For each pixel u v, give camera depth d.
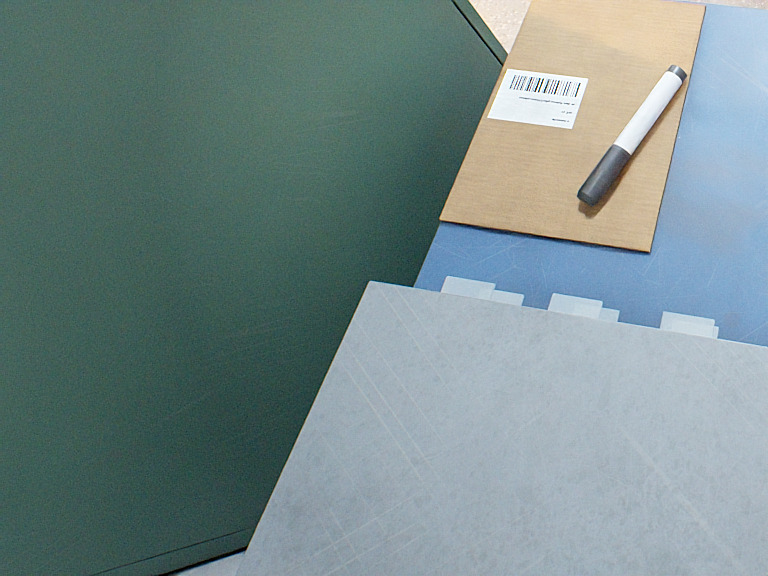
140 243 0.277
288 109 0.350
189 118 0.292
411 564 0.230
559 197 0.402
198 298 0.309
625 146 0.401
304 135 0.364
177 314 0.299
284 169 0.353
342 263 0.412
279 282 0.360
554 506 0.238
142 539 0.297
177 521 0.315
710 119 0.433
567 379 0.262
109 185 0.261
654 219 0.392
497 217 0.396
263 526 0.238
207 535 0.334
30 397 0.243
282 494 0.243
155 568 0.306
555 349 0.268
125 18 0.258
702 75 0.453
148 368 0.289
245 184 0.328
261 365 0.355
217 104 0.305
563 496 0.240
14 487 0.241
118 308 0.271
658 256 0.384
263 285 0.349
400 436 0.253
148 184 0.277
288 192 0.358
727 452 0.246
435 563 0.230
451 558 0.231
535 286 0.377
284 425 0.379
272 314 0.358
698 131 0.429
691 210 0.399
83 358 0.260
